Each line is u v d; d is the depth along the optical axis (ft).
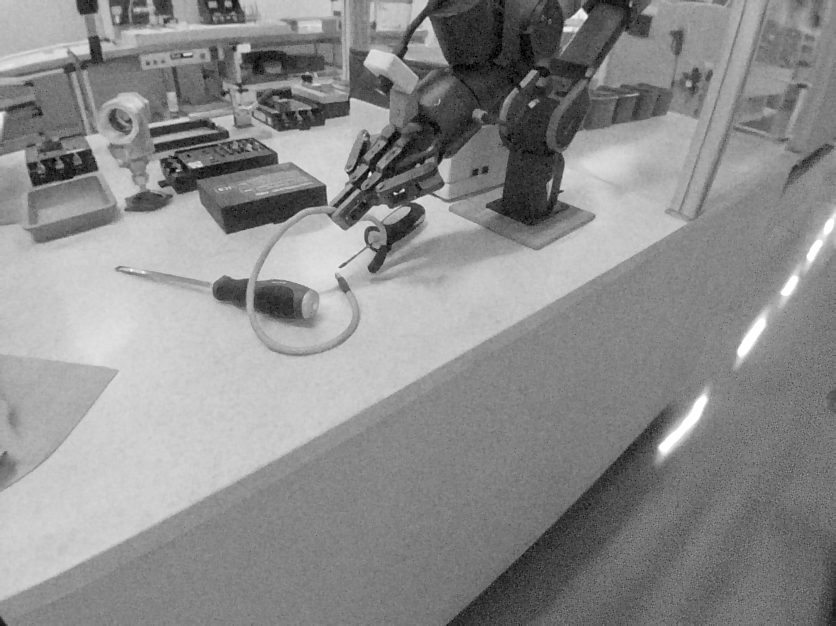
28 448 0.918
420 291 1.538
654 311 2.624
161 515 0.844
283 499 1.119
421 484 1.618
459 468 1.782
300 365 1.217
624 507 4.388
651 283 2.311
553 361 1.895
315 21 20.160
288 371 1.196
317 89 3.462
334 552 1.440
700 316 3.812
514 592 3.698
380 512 1.513
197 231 1.821
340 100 3.387
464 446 1.707
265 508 1.089
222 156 2.307
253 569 1.183
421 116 1.366
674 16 7.281
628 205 2.274
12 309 1.341
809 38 8.838
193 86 17.862
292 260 1.665
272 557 1.215
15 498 0.826
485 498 2.197
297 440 1.018
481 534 2.484
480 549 2.643
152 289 1.472
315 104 3.407
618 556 3.968
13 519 0.788
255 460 0.968
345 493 1.302
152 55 9.662
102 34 15.064
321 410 1.094
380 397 1.137
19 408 1.015
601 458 3.829
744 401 5.637
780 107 9.300
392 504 1.543
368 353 1.269
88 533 0.794
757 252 9.291
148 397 1.091
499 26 1.315
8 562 0.712
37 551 0.745
